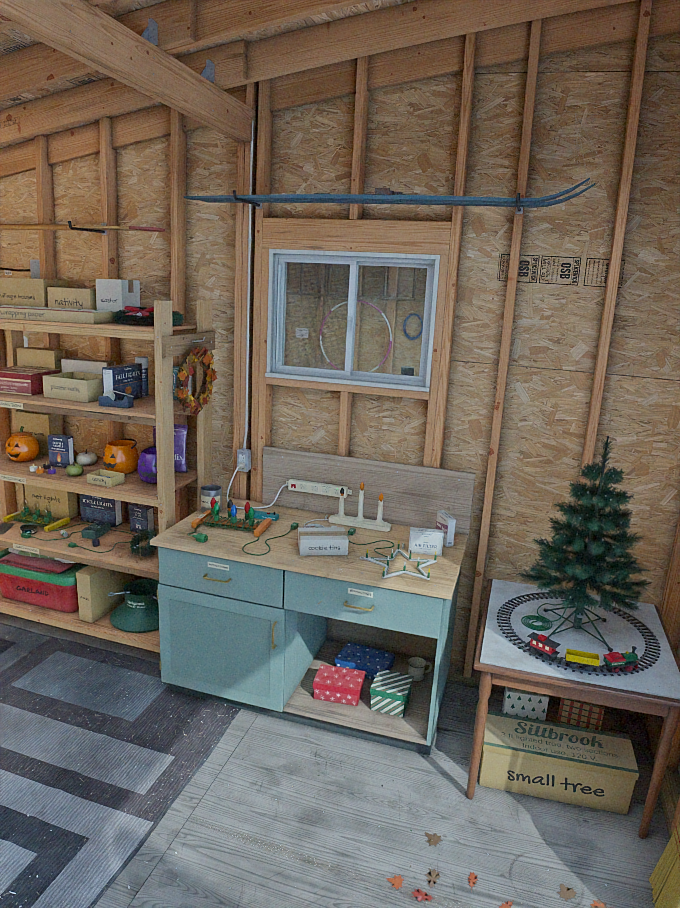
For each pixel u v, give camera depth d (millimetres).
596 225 2548
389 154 2721
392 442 3012
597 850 2130
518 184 2519
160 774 2385
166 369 2706
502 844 2148
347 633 3191
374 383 2869
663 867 1888
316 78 2699
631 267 2546
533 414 2793
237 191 2865
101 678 2954
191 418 3301
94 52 1757
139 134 2993
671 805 2291
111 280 2933
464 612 3100
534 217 2611
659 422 2647
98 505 3397
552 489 2842
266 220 2856
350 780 2421
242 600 2601
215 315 3131
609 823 2250
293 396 3107
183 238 3057
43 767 2372
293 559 2535
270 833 2152
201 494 2991
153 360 3290
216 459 3313
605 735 2442
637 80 2311
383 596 2397
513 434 2838
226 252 3040
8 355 3343
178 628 2716
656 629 2446
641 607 2624
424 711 2695
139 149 3051
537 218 2608
